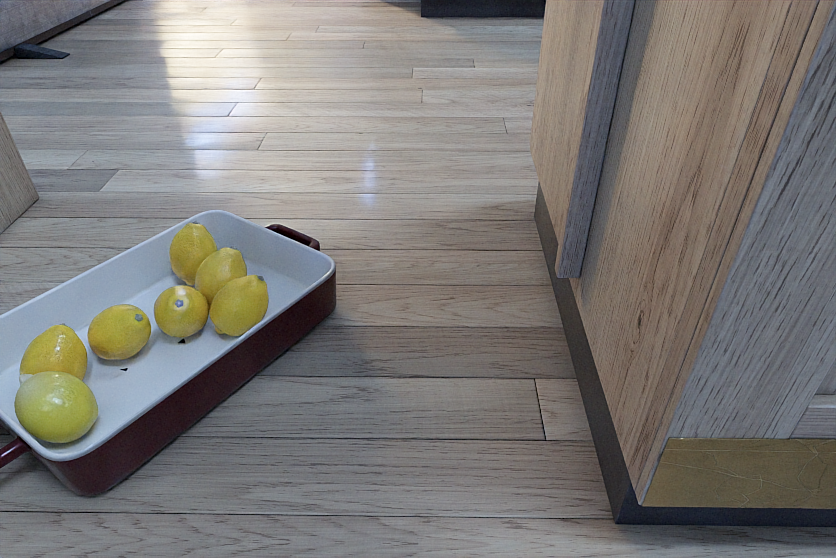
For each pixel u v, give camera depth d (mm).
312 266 742
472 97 1347
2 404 613
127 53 1626
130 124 1225
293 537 504
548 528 510
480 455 570
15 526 512
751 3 281
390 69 1509
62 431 545
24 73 1490
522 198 972
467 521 515
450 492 538
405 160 1087
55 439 548
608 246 504
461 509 525
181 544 499
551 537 503
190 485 544
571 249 576
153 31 1808
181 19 1926
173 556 491
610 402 495
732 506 424
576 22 621
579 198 541
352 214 932
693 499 419
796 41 246
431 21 1897
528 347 690
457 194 984
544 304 753
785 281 302
